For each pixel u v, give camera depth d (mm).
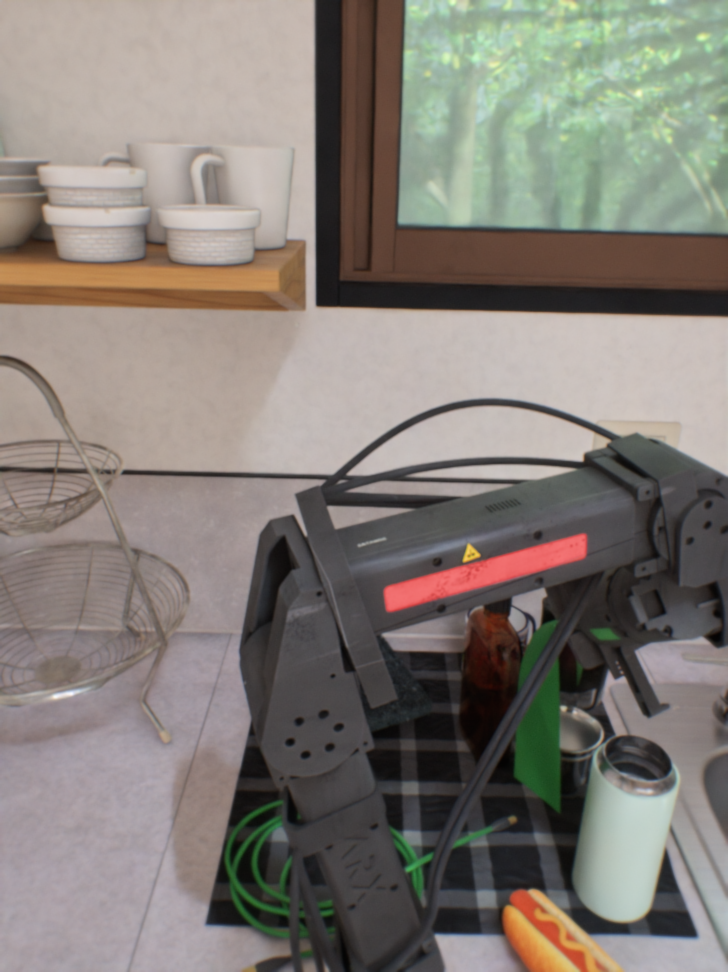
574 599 521
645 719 981
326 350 989
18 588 1117
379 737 941
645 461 452
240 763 896
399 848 784
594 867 709
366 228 981
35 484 1052
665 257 965
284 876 750
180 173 808
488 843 796
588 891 723
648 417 1021
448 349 987
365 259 996
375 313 970
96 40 853
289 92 872
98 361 996
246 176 777
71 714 967
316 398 1014
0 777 867
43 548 1061
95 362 997
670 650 1126
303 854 459
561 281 972
